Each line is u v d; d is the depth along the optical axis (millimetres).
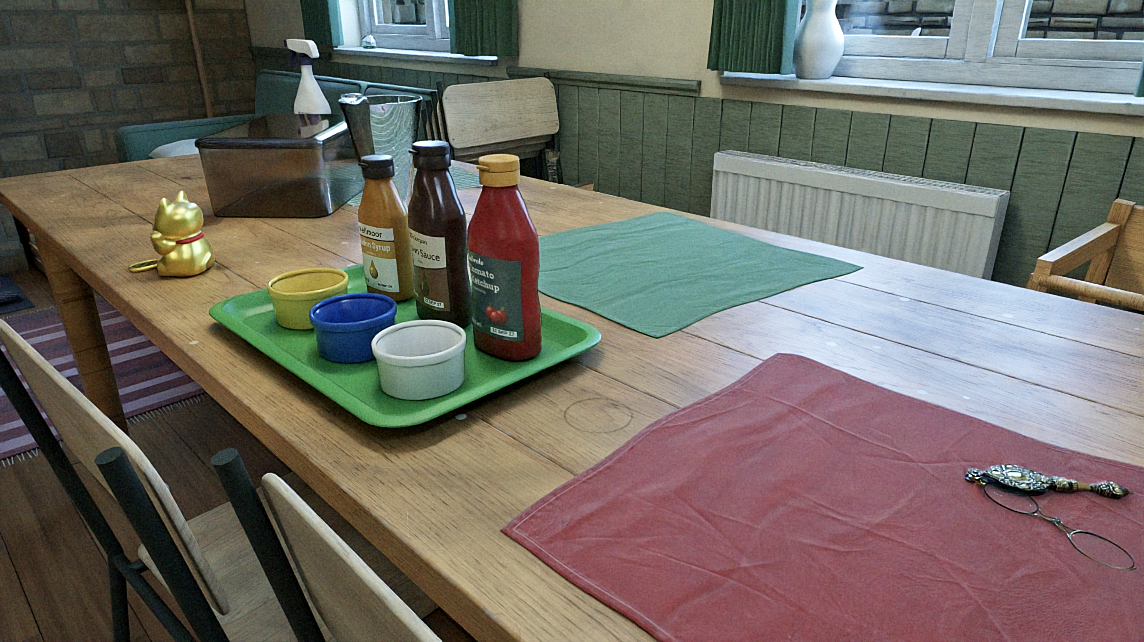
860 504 552
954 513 541
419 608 868
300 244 1169
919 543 512
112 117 3810
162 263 1022
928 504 551
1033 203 1594
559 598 467
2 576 1571
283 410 688
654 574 485
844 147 1860
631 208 1361
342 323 746
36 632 1429
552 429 653
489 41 2592
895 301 928
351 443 635
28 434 2084
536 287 754
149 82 3880
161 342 876
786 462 603
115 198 1460
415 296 866
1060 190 1552
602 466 599
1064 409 679
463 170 1679
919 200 1665
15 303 3011
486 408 688
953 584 476
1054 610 455
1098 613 453
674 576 483
